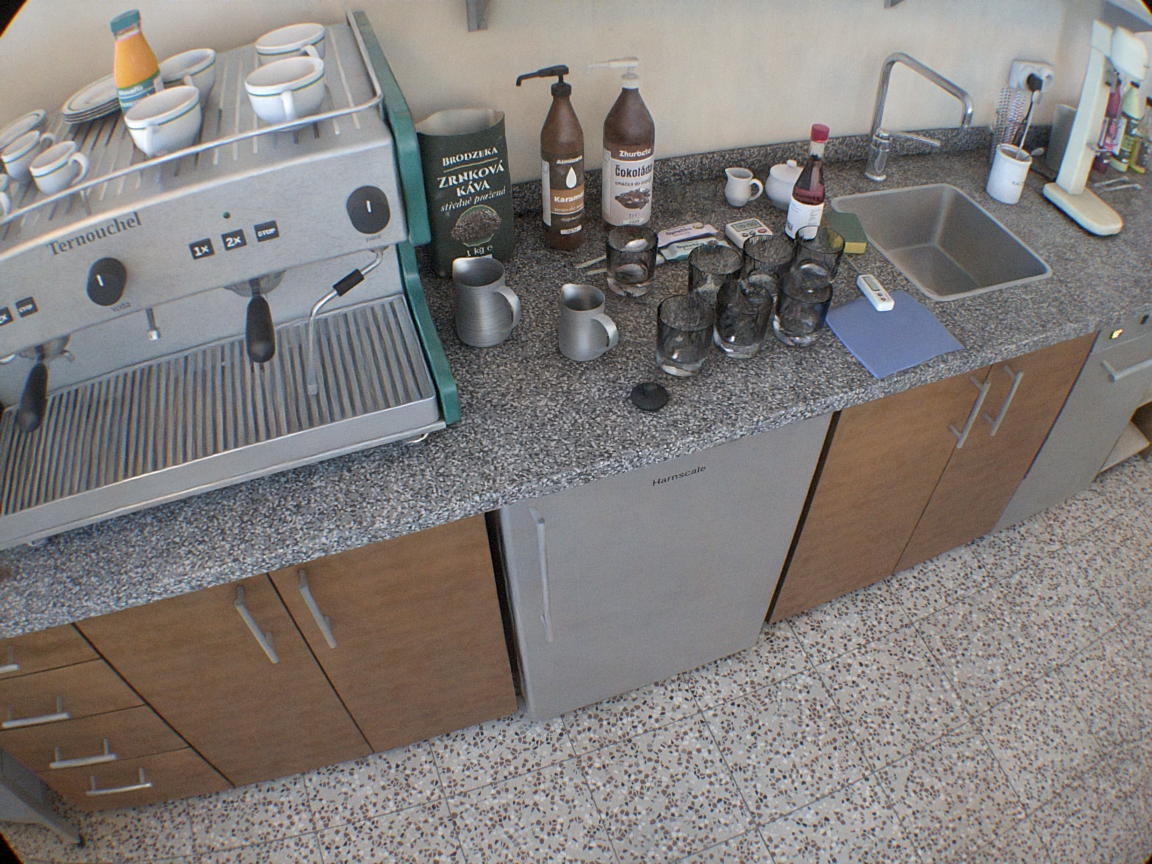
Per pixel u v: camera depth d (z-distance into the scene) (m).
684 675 1.792
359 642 1.231
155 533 0.955
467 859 1.489
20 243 0.654
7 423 0.945
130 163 0.749
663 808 1.573
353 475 1.029
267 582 1.050
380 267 1.078
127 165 0.746
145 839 1.441
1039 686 1.724
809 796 1.580
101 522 0.964
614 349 1.202
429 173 1.175
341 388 0.988
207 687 1.177
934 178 1.623
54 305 0.713
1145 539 2.019
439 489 1.014
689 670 1.801
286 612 1.111
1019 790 1.539
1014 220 1.519
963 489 1.667
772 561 1.514
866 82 1.529
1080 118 1.442
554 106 1.206
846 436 1.317
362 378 1.000
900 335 1.232
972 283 1.615
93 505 0.877
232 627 1.091
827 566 1.660
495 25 1.202
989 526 1.901
